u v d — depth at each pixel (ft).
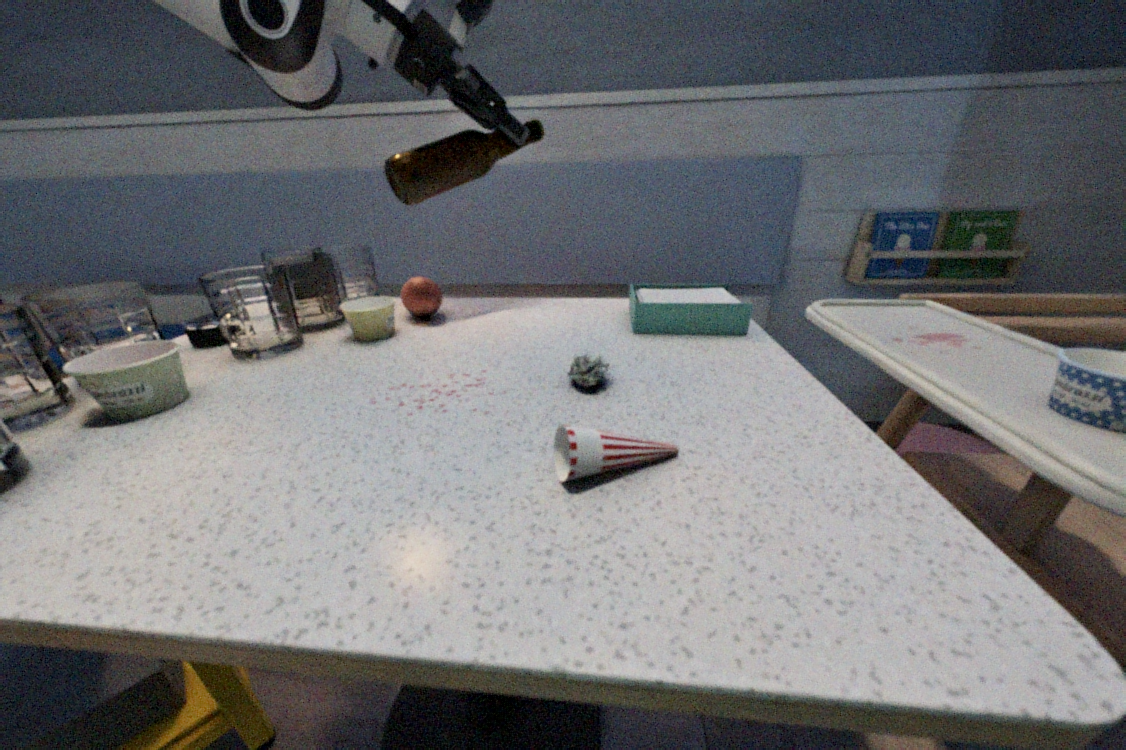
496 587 0.665
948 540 0.729
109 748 2.052
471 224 4.340
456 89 1.675
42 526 0.810
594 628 0.600
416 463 0.967
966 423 0.946
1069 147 3.704
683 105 3.858
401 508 0.833
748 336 1.691
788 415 1.124
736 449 0.988
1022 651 0.558
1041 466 0.784
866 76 3.644
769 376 1.347
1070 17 3.347
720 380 1.328
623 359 1.503
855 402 5.004
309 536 0.771
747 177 3.914
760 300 4.453
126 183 4.555
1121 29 3.348
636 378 1.356
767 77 3.718
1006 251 3.878
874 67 3.611
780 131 3.871
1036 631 0.581
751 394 1.238
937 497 0.826
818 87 3.676
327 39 1.529
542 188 4.136
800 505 0.815
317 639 0.595
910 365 1.144
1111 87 3.496
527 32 3.750
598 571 0.687
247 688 2.297
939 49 3.515
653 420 1.116
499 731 2.362
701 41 3.653
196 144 4.457
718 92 3.766
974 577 0.661
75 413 1.226
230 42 1.638
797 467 0.922
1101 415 0.859
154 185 4.531
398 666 0.586
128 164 4.626
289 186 4.385
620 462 0.893
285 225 4.550
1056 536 1.460
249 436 1.090
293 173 4.333
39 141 4.614
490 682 0.580
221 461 0.992
